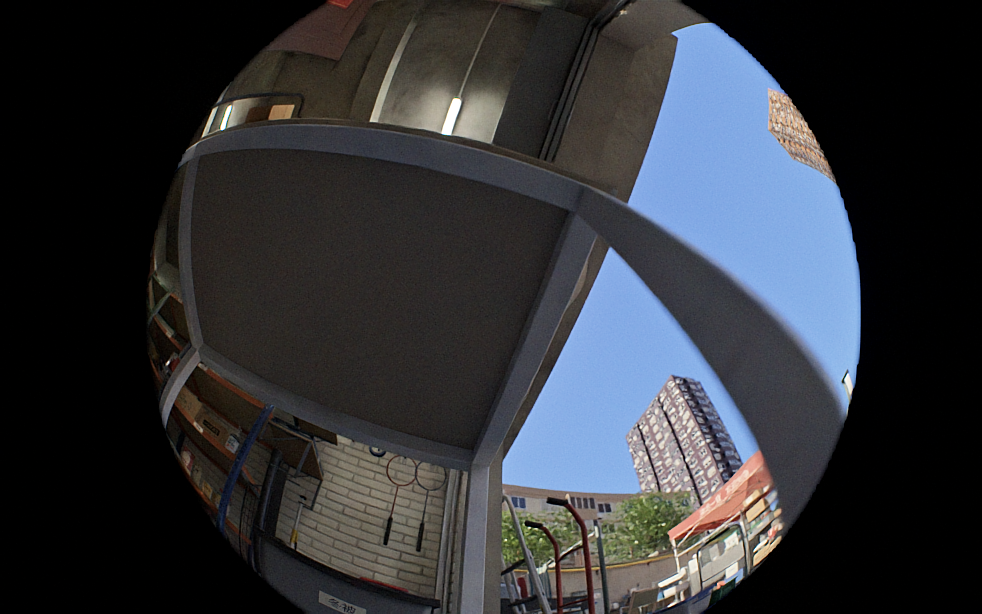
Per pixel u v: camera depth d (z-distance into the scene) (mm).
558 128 1400
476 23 1404
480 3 1295
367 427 595
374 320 491
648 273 180
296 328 501
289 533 1053
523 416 2671
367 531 1327
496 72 1620
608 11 834
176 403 826
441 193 397
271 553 346
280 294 468
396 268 448
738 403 88
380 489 1610
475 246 433
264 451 1418
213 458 1053
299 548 1004
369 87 1526
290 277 453
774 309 99
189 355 469
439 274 453
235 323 500
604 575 2337
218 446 893
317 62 1424
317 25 604
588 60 1263
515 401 518
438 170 350
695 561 3180
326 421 567
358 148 330
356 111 1606
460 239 428
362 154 334
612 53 1213
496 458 1826
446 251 437
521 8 1324
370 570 1111
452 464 611
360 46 1421
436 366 532
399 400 574
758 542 2024
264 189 375
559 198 365
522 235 425
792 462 50
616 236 240
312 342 515
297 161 361
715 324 113
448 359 524
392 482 1686
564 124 1419
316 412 570
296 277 453
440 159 342
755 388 81
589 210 321
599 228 281
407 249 435
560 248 401
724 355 103
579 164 1570
